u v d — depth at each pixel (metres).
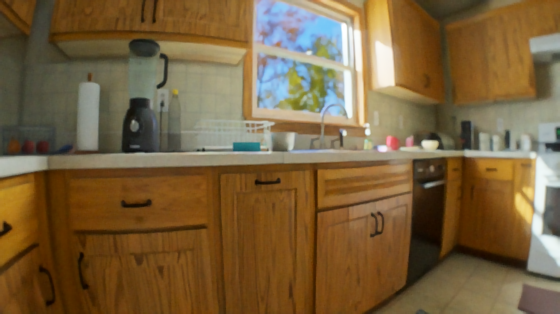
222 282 0.874
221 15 1.122
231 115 1.480
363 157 1.180
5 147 0.672
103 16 0.834
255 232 0.920
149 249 0.725
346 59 2.120
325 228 1.085
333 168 1.116
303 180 1.022
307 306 1.071
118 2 0.865
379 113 2.155
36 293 0.392
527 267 1.303
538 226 1.171
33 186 0.445
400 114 2.332
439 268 1.826
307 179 1.032
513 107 1.774
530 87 1.401
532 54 1.305
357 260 1.200
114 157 0.656
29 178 0.440
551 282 0.977
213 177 0.858
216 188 0.864
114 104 1.131
